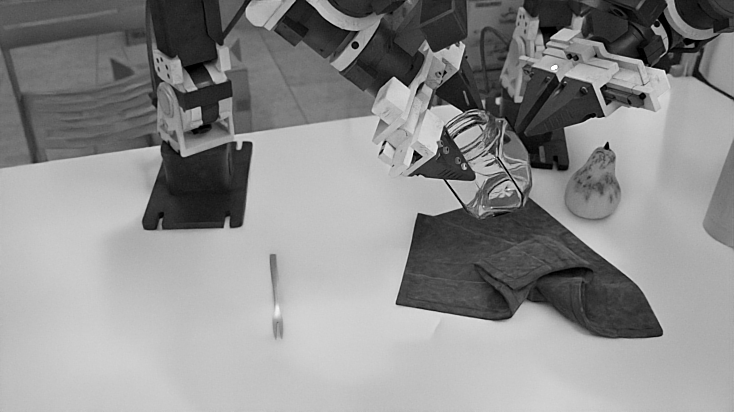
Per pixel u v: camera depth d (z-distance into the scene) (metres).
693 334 0.744
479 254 0.822
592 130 1.123
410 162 0.564
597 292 0.772
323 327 0.743
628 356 0.716
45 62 3.188
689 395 0.674
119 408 0.649
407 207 0.932
